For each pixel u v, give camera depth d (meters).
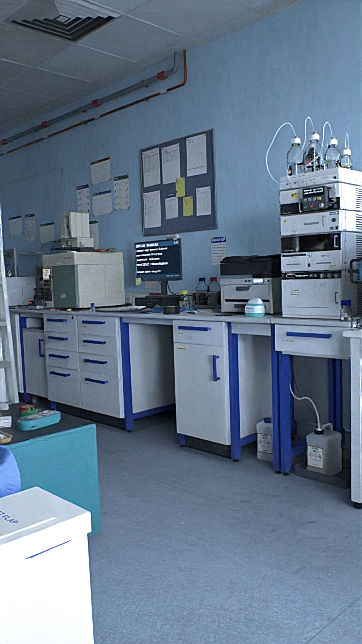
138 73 4.731
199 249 4.401
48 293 4.774
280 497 2.852
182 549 2.343
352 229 2.866
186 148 4.390
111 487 3.073
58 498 1.398
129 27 3.861
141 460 3.513
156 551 2.333
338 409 3.552
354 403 2.634
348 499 2.791
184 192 4.445
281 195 3.016
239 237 4.104
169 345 4.456
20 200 6.322
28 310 4.907
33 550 1.208
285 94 3.714
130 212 4.961
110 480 3.181
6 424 2.241
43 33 3.864
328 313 2.873
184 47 4.241
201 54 4.209
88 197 5.388
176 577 2.123
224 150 4.133
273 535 2.439
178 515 2.682
